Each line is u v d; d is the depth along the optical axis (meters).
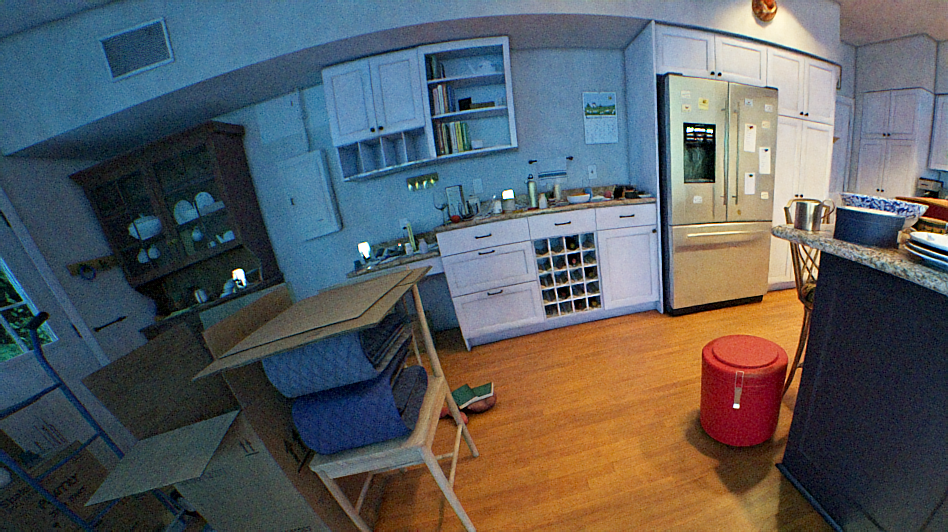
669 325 2.652
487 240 2.083
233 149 1.267
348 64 1.336
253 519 0.676
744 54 2.070
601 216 2.321
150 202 0.977
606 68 2.278
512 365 2.187
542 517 1.203
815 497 1.221
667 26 1.812
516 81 2.083
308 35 0.983
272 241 1.771
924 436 0.761
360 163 1.872
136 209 1.011
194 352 0.667
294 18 0.895
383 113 1.605
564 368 2.136
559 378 2.036
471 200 2.230
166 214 1.070
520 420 1.697
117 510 0.611
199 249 1.443
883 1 1.812
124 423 0.392
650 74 1.965
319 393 0.786
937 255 0.615
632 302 2.742
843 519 1.091
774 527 1.154
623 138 2.629
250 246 1.542
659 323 2.689
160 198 1.008
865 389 0.923
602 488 1.330
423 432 0.918
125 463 0.363
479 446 1.526
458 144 1.963
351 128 1.554
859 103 3.151
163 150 0.913
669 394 1.875
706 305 2.859
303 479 0.761
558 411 1.761
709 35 1.915
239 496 0.630
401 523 1.124
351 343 0.691
